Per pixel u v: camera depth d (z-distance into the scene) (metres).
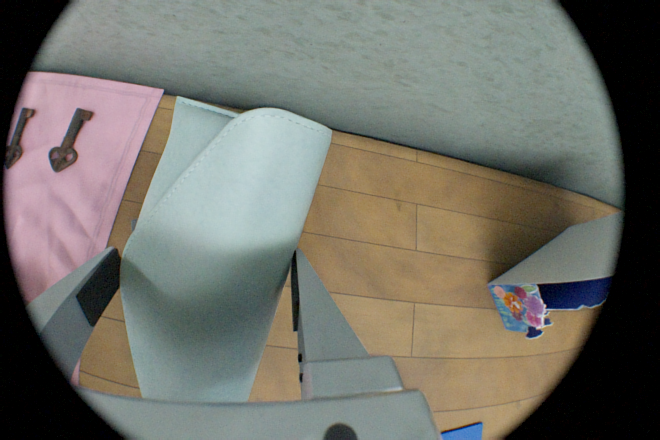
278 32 0.174
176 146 0.117
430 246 0.229
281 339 0.185
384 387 0.064
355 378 0.066
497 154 0.274
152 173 0.202
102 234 0.181
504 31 0.145
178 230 0.100
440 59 0.175
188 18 0.168
